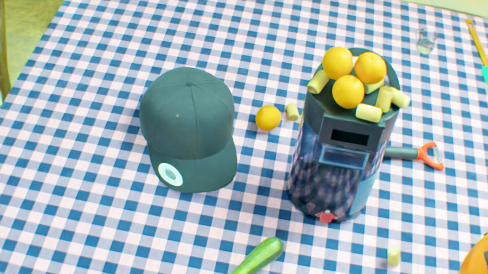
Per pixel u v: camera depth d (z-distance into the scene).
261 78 1.518
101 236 1.200
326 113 1.078
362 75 1.075
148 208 1.252
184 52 1.555
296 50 1.595
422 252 1.235
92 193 1.263
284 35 1.629
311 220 1.265
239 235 1.229
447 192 1.339
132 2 1.668
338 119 1.074
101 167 1.307
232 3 1.699
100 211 1.237
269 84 1.507
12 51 2.800
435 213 1.300
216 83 1.333
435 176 1.366
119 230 1.213
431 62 1.614
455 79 1.580
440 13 1.760
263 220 1.256
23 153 1.312
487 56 1.655
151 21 1.623
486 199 1.335
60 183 1.271
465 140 1.444
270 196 1.296
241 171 1.331
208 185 1.282
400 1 1.778
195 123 1.271
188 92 1.299
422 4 1.949
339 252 1.222
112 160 1.321
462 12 1.944
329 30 1.659
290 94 1.491
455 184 1.356
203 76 1.341
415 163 1.385
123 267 1.162
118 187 1.278
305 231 1.247
